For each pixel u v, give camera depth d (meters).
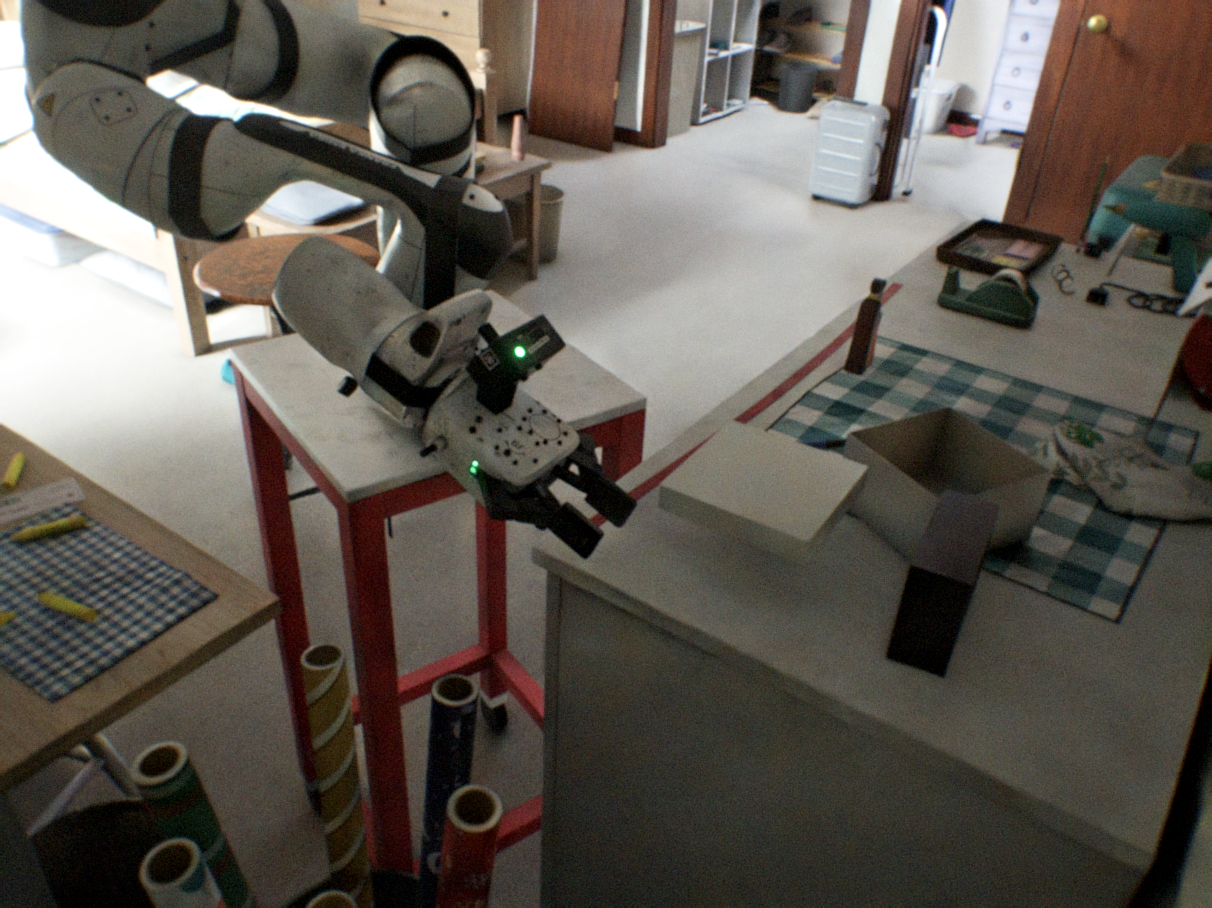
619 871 1.141
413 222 0.864
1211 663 1.086
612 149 5.496
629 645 0.967
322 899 0.789
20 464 1.310
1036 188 4.265
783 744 0.896
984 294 1.480
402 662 2.087
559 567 0.967
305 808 1.770
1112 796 0.748
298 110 1.041
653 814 1.057
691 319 3.617
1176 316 1.532
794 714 0.872
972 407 1.255
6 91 3.553
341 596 2.256
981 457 1.055
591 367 1.301
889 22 4.524
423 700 1.999
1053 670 0.860
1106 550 1.009
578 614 0.995
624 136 5.600
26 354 3.183
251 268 2.162
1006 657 0.871
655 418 2.996
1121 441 1.155
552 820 1.186
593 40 5.257
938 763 0.786
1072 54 4.146
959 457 1.084
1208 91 3.766
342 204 3.028
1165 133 3.903
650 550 0.981
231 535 2.430
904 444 1.078
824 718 0.853
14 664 1.017
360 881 1.133
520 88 5.713
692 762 0.983
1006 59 5.621
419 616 2.209
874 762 0.839
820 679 0.839
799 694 0.845
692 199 4.802
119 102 0.848
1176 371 0.939
